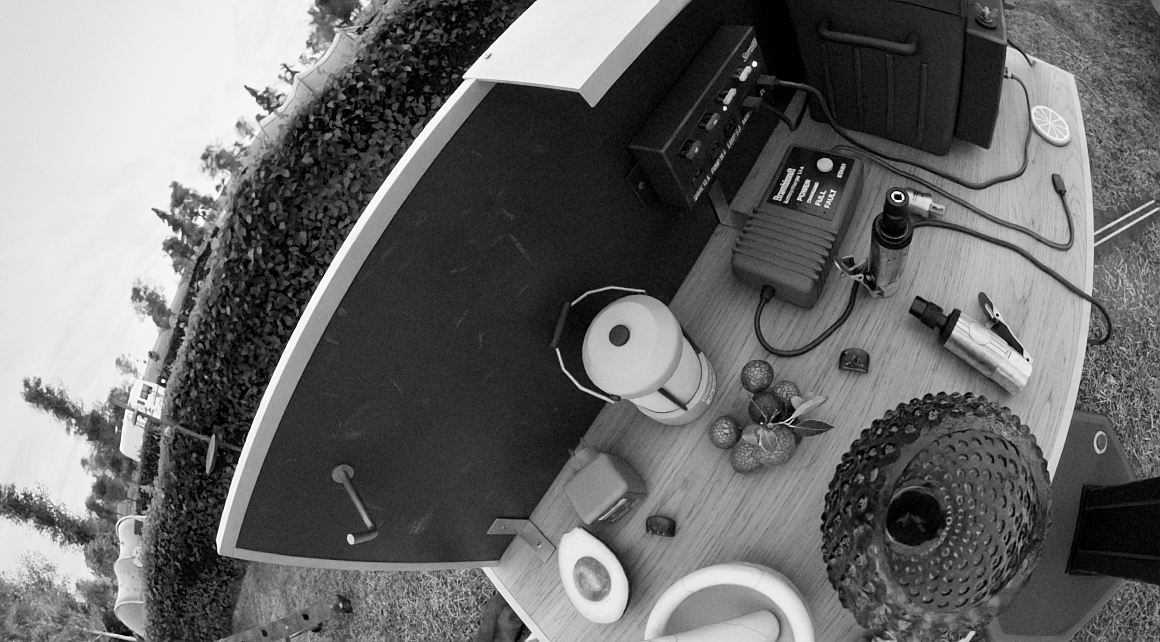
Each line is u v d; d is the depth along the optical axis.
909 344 0.322
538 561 0.434
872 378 0.332
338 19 34.187
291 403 0.217
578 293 0.364
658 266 0.432
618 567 0.352
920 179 0.360
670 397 0.332
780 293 0.390
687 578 0.262
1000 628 0.362
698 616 0.291
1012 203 0.287
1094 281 0.562
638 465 0.423
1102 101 0.521
